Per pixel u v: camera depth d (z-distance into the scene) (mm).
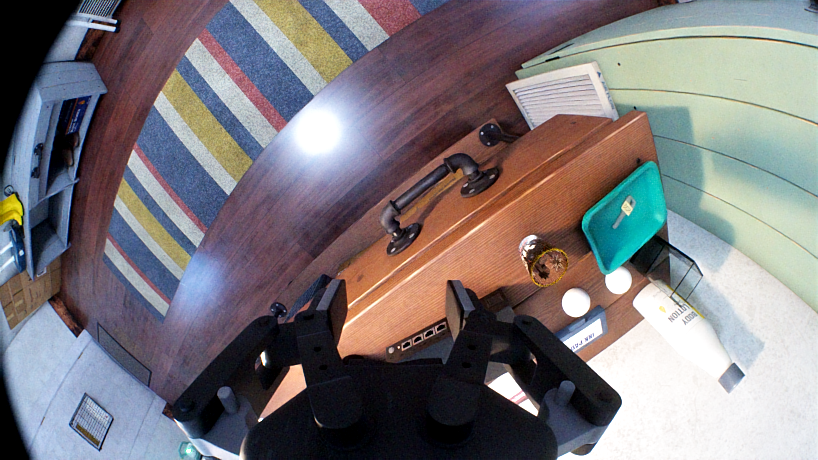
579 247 343
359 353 371
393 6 656
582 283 381
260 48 621
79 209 544
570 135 314
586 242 341
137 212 752
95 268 755
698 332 304
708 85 246
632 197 311
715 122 284
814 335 168
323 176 960
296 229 1046
